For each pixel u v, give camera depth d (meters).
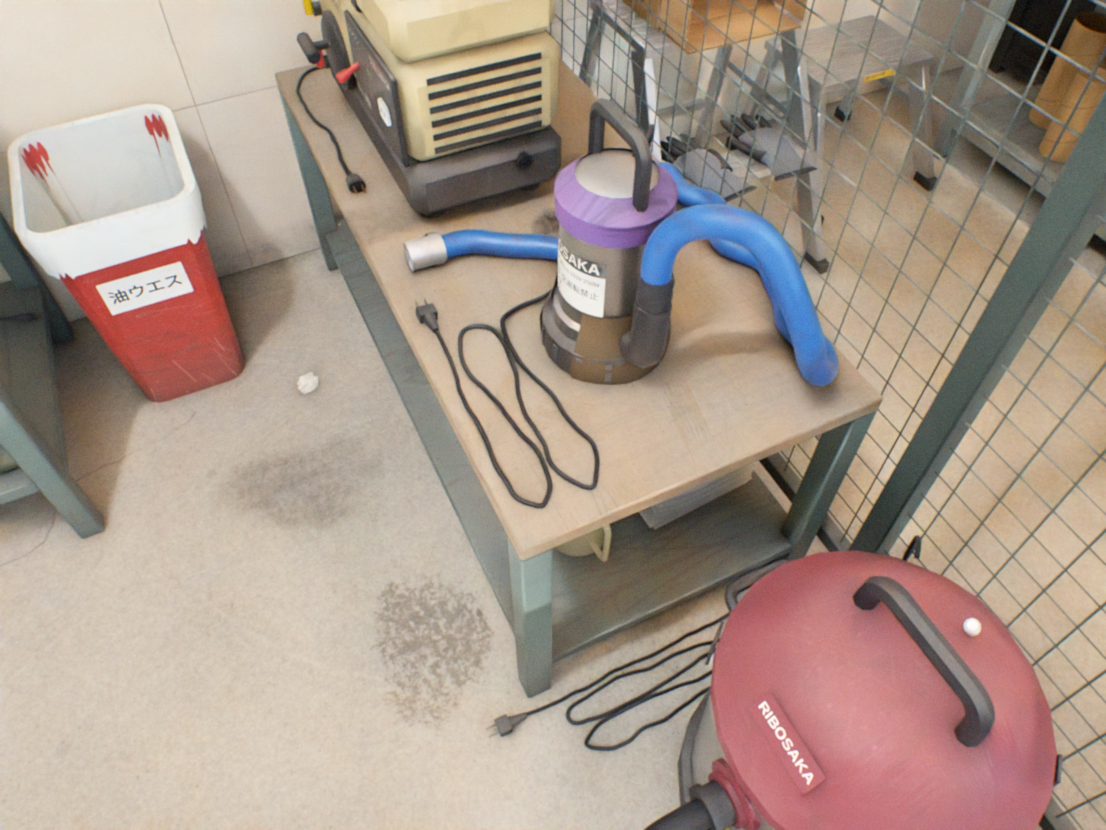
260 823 1.131
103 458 1.515
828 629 0.802
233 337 1.580
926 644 0.734
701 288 1.147
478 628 1.315
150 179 1.539
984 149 1.993
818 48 1.885
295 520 1.436
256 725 1.215
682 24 1.433
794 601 0.842
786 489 1.363
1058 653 1.293
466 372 1.041
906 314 1.768
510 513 0.917
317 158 1.338
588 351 0.998
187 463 1.509
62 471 1.301
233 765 1.179
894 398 1.620
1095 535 1.428
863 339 1.720
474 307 1.120
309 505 1.456
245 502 1.458
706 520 1.321
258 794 1.155
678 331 1.095
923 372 1.664
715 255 1.191
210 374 1.599
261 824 1.130
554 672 1.271
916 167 2.044
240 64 1.514
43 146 1.418
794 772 0.765
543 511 0.919
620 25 1.532
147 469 1.500
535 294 1.137
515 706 1.237
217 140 1.598
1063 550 1.409
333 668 1.271
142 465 1.506
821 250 1.818
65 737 1.199
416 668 1.273
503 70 1.075
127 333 1.438
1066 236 0.734
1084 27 1.827
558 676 1.267
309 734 1.208
